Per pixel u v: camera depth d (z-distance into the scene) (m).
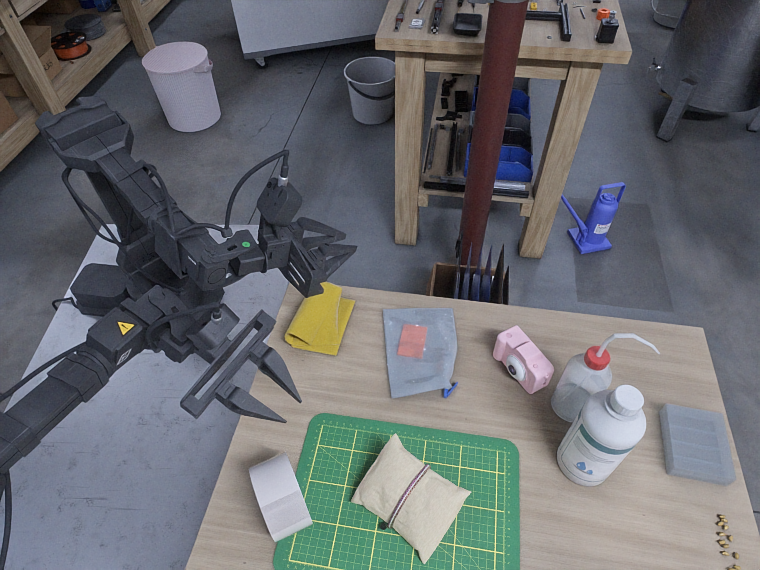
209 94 2.680
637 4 3.601
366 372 0.818
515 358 0.773
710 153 2.531
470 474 0.710
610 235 2.195
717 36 2.227
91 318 1.081
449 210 2.318
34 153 2.665
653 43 3.243
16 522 0.826
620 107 2.802
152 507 0.836
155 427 0.923
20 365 1.856
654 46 3.219
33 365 1.011
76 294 1.058
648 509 0.678
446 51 1.488
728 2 2.135
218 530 0.675
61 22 3.143
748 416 1.668
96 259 1.188
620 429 0.587
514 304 1.976
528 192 1.903
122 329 0.577
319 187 2.439
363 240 2.212
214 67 3.185
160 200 0.691
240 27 2.898
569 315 0.878
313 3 2.905
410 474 0.659
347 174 2.496
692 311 1.935
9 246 2.240
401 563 0.643
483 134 1.488
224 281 0.680
